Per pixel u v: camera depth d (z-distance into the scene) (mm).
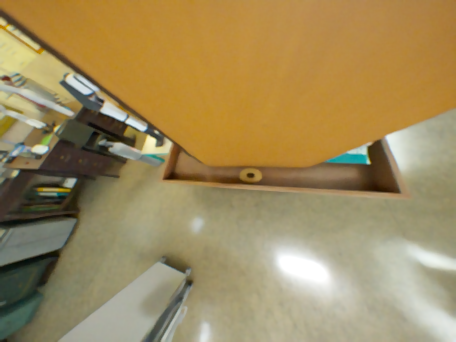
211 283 1037
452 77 112
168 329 664
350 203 974
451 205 821
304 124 201
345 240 903
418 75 113
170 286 896
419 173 925
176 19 88
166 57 115
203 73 127
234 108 176
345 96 141
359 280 812
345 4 76
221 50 105
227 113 189
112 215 1627
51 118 1529
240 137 265
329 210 995
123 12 87
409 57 100
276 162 437
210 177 592
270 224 1076
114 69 131
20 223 1421
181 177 641
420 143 990
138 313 684
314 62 109
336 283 836
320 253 915
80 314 1254
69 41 108
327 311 802
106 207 1712
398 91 130
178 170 664
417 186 902
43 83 1652
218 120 209
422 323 688
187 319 992
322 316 800
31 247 1375
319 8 78
